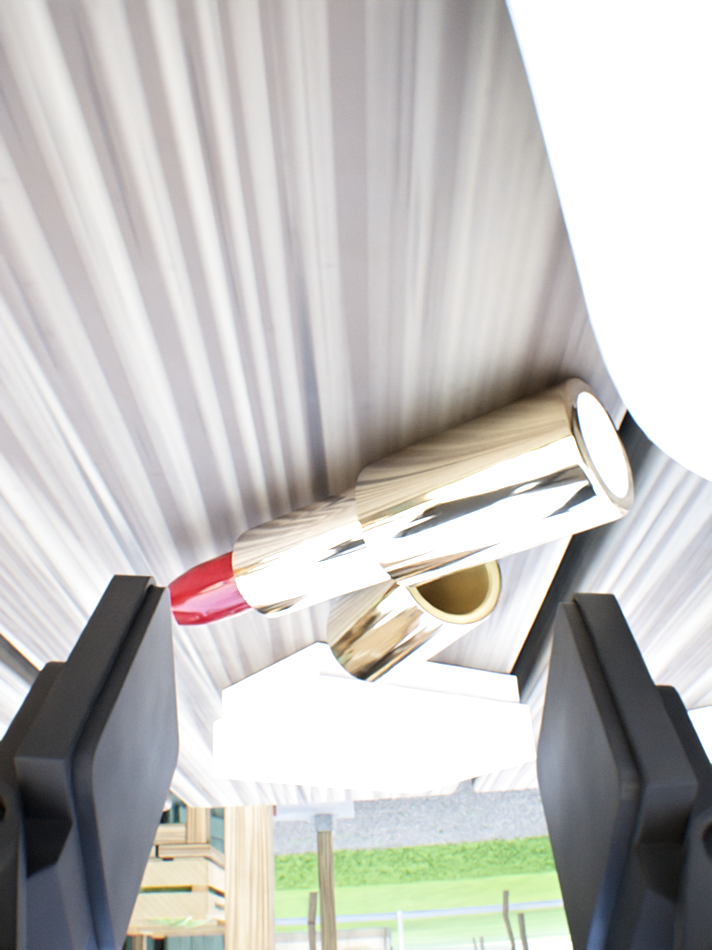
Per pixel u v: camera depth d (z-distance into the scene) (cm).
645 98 8.2
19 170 9.9
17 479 15.9
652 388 9.8
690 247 9.1
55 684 9.6
